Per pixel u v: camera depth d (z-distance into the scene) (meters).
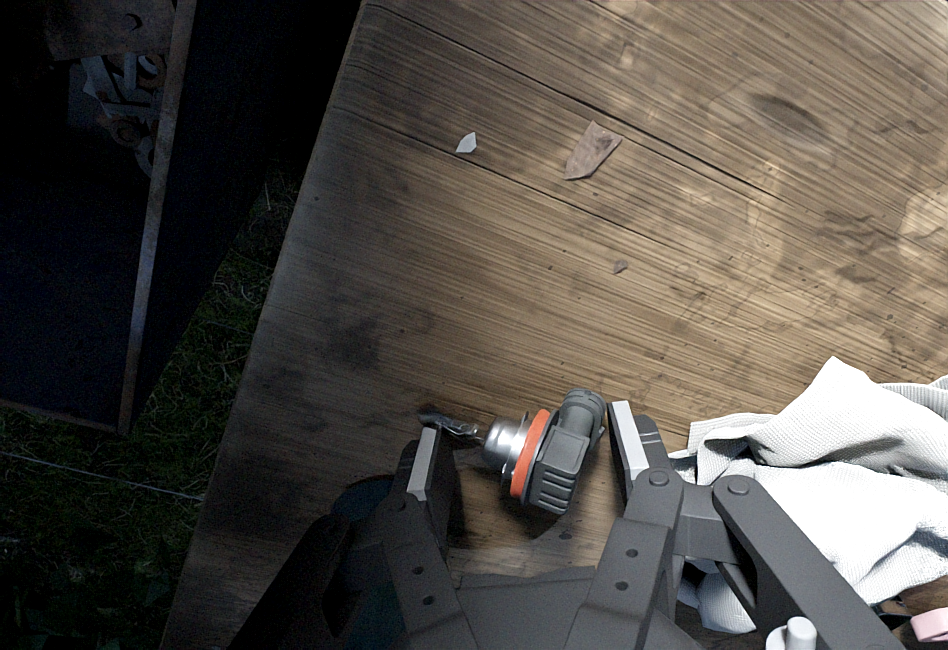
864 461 0.204
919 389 0.191
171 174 0.415
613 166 0.144
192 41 0.355
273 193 1.077
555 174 0.145
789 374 0.195
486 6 0.120
